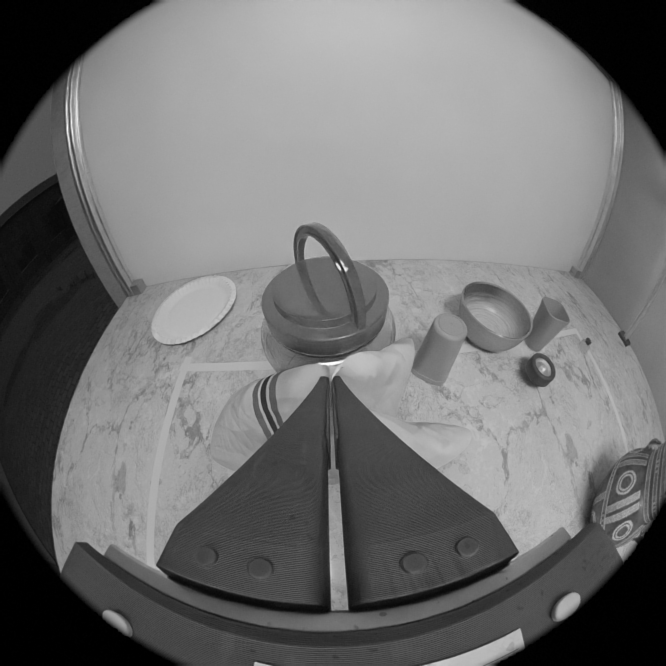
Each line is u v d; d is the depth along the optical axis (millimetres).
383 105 294
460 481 225
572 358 324
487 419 278
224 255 532
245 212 455
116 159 269
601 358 306
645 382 201
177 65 153
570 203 376
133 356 380
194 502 210
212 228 472
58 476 142
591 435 203
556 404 267
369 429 69
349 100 288
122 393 316
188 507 203
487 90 221
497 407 288
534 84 152
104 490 178
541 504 165
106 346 402
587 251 472
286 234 507
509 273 535
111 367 358
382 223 495
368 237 522
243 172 386
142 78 137
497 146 323
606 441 178
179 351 389
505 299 381
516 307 361
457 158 365
